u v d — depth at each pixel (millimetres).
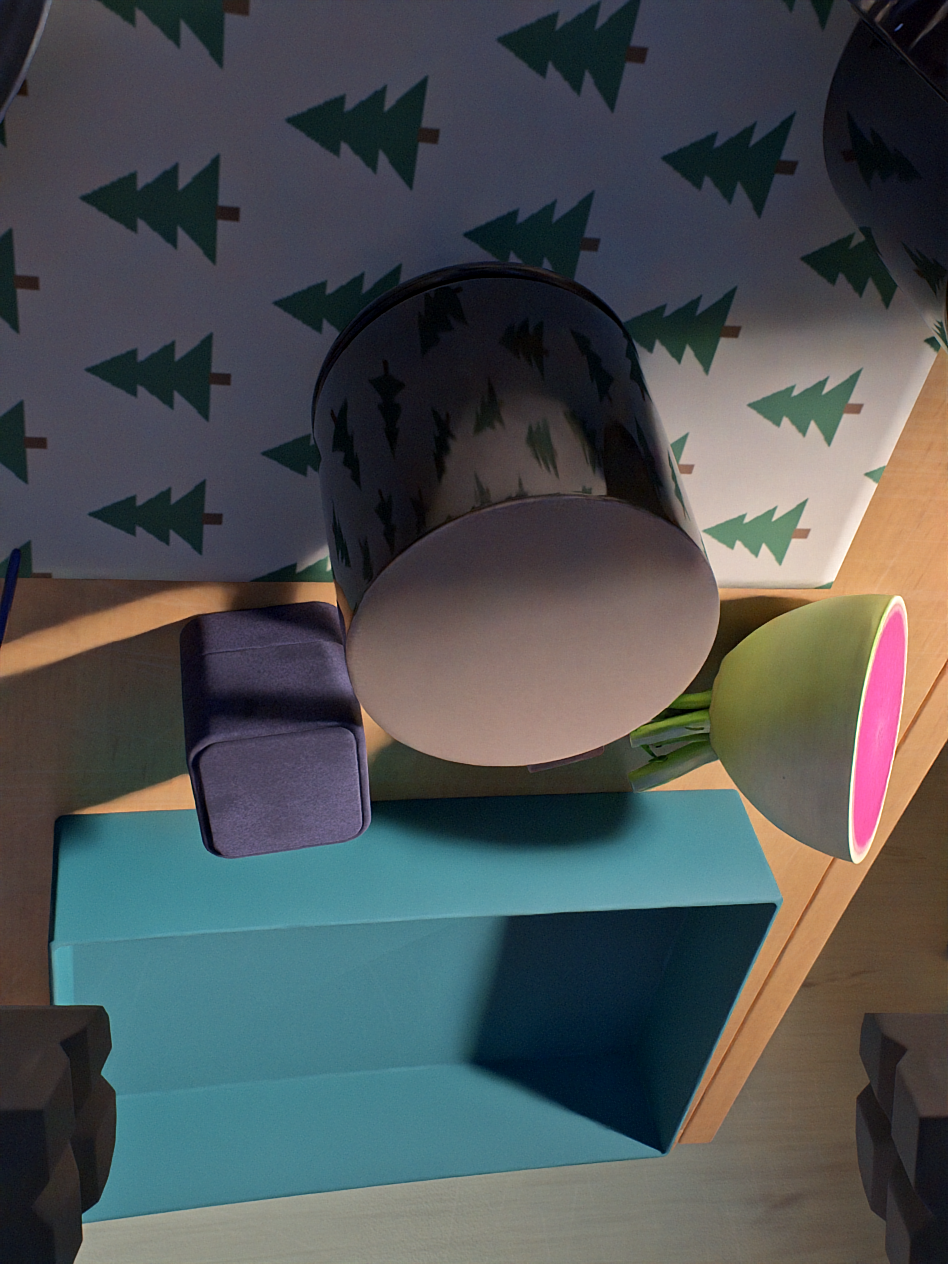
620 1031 620
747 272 376
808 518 440
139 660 429
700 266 372
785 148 355
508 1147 589
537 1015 599
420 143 336
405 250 353
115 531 395
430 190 344
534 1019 601
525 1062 618
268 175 335
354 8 314
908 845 955
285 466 390
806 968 620
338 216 344
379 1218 691
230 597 418
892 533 451
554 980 584
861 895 912
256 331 361
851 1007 845
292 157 333
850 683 409
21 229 333
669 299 377
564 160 346
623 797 511
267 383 371
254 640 411
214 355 363
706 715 450
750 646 441
